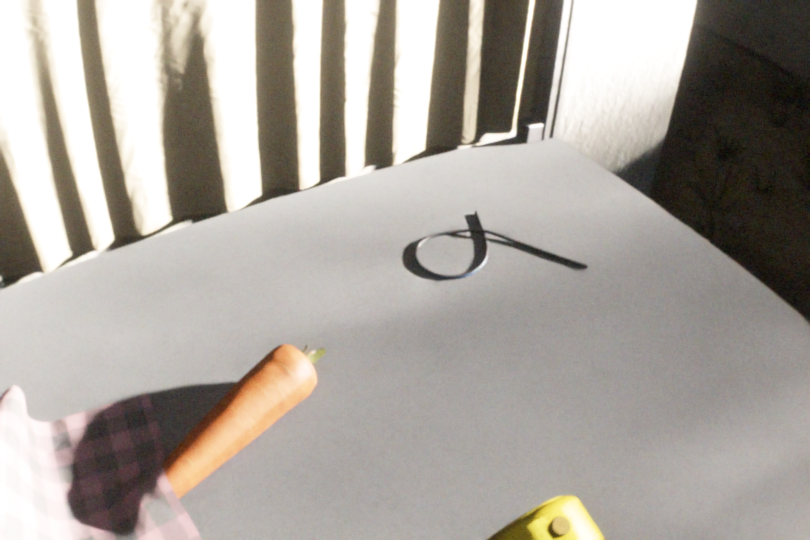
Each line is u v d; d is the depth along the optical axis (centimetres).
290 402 61.0
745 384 69.1
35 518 45.9
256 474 57.7
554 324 76.4
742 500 56.1
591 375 70.0
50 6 59.6
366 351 71.4
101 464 56.0
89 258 88.3
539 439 62.8
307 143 93.1
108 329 71.2
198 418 62.3
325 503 55.8
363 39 88.5
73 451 56.8
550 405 66.4
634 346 73.9
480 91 105.4
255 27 78.8
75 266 80.0
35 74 64.2
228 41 76.5
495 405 66.2
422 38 94.3
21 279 82.8
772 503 55.4
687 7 127.3
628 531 54.0
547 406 66.3
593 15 114.2
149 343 70.0
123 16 66.5
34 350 67.1
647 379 69.7
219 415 57.0
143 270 80.2
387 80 94.4
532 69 111.2
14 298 74.0
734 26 468.8
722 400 67.1
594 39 118.3
